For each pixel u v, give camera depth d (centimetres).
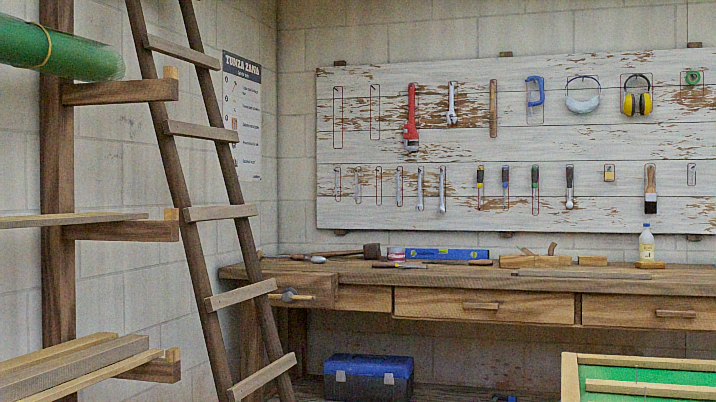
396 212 351.0
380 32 356.3
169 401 270.9
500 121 335.5
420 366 353.5
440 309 282.1
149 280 257.9
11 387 155.4
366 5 358.2
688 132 311.5
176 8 275.0
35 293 201.3
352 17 360.5
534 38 334.5
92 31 225.6
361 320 362.0
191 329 287.3
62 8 201.7
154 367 194.3
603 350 328.0
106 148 233.2
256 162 347.7
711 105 308.6
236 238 327.0
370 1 357.6
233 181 257.3
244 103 334.3
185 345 282.6
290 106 371.2
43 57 172.5
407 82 348.2
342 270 294.6
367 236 360.3
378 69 352.4
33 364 176.9
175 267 275.3
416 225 348.2
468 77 339.5
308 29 367.5
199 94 293.1
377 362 315.7
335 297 289.4
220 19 310.6
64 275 203.3
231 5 320.8
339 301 294.9
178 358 195.6
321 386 339.7
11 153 192.2
